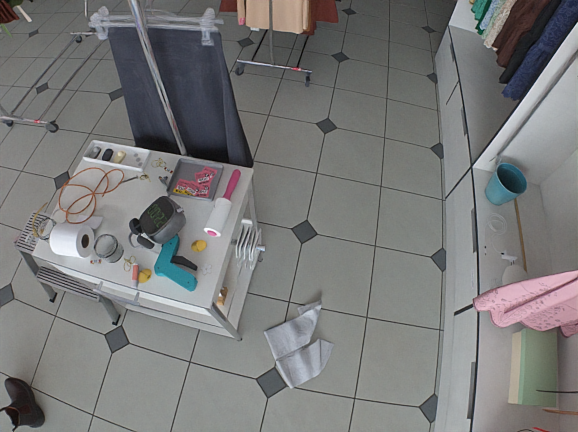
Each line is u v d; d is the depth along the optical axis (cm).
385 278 172.6
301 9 182.5
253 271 171.7
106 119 217.3
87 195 97.0
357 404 143.2
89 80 237.3
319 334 158.2
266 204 190.3
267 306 163.6
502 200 147.0
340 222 186.9
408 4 310.6
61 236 81.0
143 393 140.6
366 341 157.2
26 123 215.6
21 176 193.2
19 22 287.6
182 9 287.1
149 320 157.1
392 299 167.4
